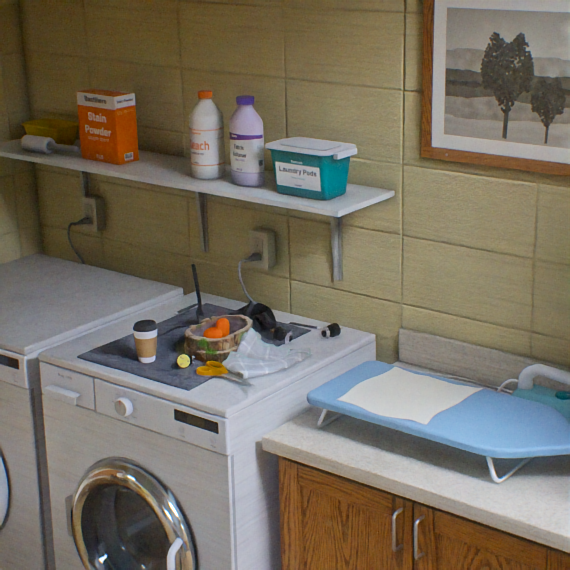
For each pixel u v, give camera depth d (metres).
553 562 2.768
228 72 3.787
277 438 3.172
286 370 3.334
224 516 3.203
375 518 3.069
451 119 3.328
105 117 3.878
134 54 4.010
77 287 4.043
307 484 3.171
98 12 4.060
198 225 4.033
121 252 4.294
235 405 3.127
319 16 3.527
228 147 3.865
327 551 3.200
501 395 3.150
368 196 3.459
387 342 3.677
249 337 3.418
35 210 4.488
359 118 3.531
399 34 3.380
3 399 3.662
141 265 4.249
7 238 4.412
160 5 3.887
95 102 3.890
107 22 4.047
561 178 3.194
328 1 3.495
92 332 3.646
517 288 3.357
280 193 3.516
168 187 4.072
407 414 3.052
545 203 3.240
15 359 3.570
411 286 3.570
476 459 3.039
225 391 3.210
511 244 3.333
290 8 3.582
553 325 3.319
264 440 3.186
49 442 3.580
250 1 3.665
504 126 3.237
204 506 3.241
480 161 3.302
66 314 3.799
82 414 3.455
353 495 3.083
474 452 2.900
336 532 3.163
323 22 3.524
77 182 4.339
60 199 4.418
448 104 3.322
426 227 3.486
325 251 3.733
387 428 3.214
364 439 3.155
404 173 3.485
